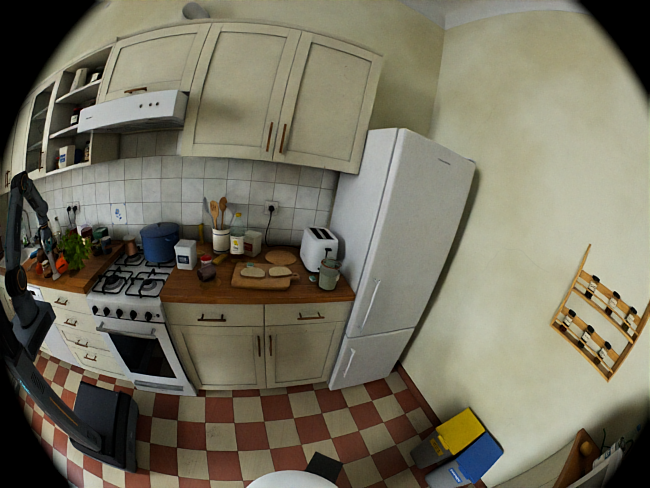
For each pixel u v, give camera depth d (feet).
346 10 2.601
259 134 2.753
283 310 3.249
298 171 4.157
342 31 2.902
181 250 2.877
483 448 2.238
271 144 2.866
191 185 3.482
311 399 4.383
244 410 3.674
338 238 4.338
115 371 2.526
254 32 1.858
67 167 1.331
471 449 2.274
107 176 2.507
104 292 1.989
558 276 2.069
